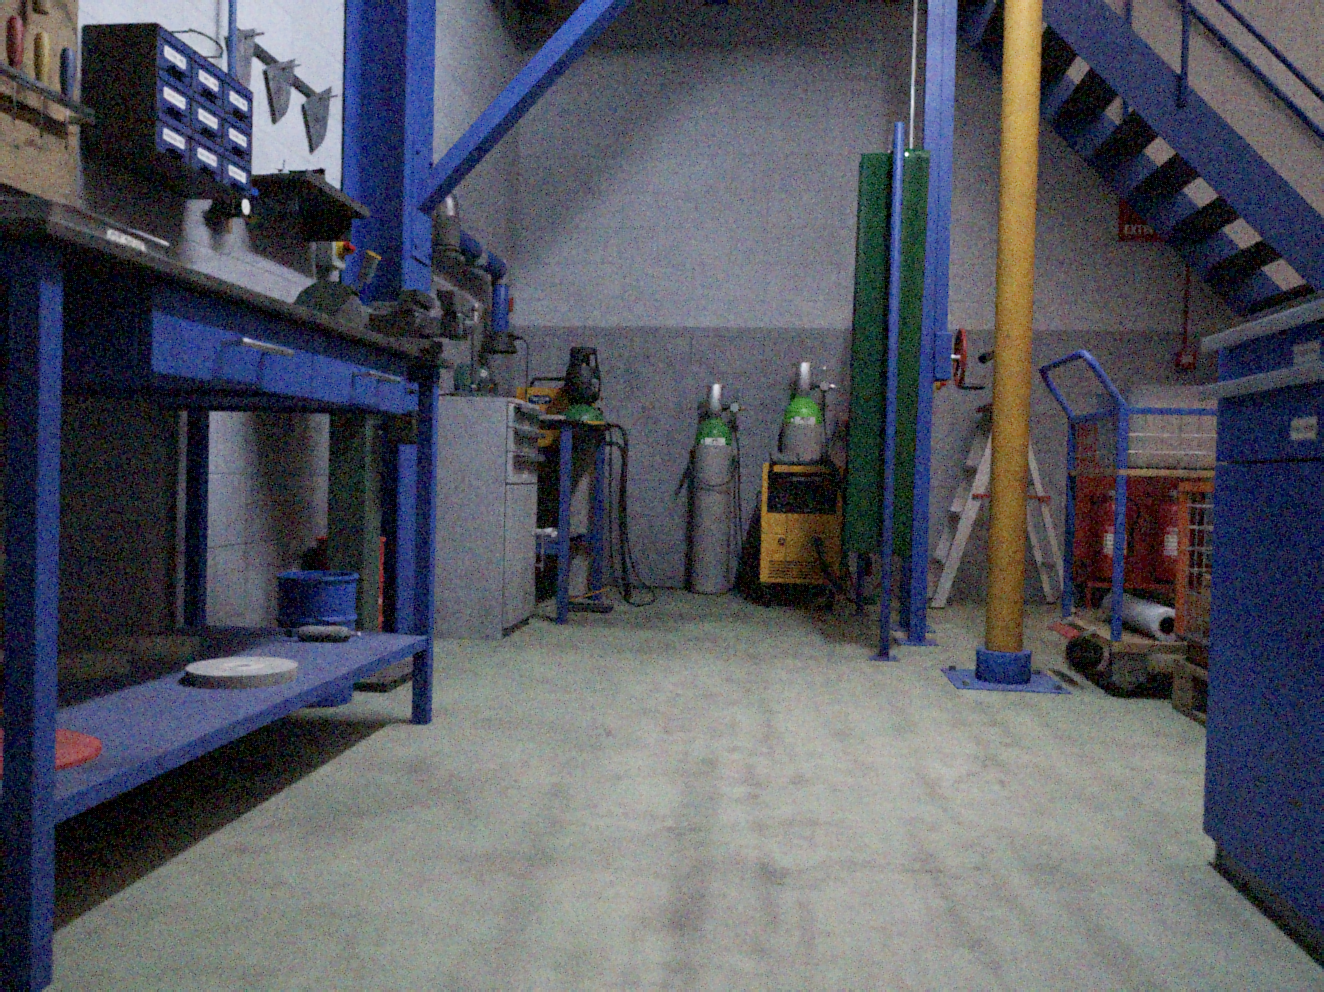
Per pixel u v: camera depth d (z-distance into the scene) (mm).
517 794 2095
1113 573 3162
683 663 3605
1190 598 3259
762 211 5914
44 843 1270
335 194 3162
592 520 5425
